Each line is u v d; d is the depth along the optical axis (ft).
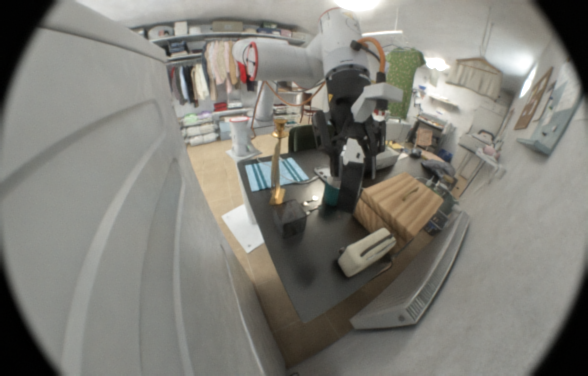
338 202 0.673
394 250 1.236
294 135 2.947
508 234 0.680
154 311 0.224
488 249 0.877
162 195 0.496
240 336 0.679
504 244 0.663
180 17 3.669
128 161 0.303
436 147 9.873
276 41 1.479
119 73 0.219
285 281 1.108
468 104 6.995
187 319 0.321
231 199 5.019
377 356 0.897
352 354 1.235
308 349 1.954
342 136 0.652
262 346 1.027
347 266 1.084
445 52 4.482
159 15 2.915
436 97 8.779
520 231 0.530
